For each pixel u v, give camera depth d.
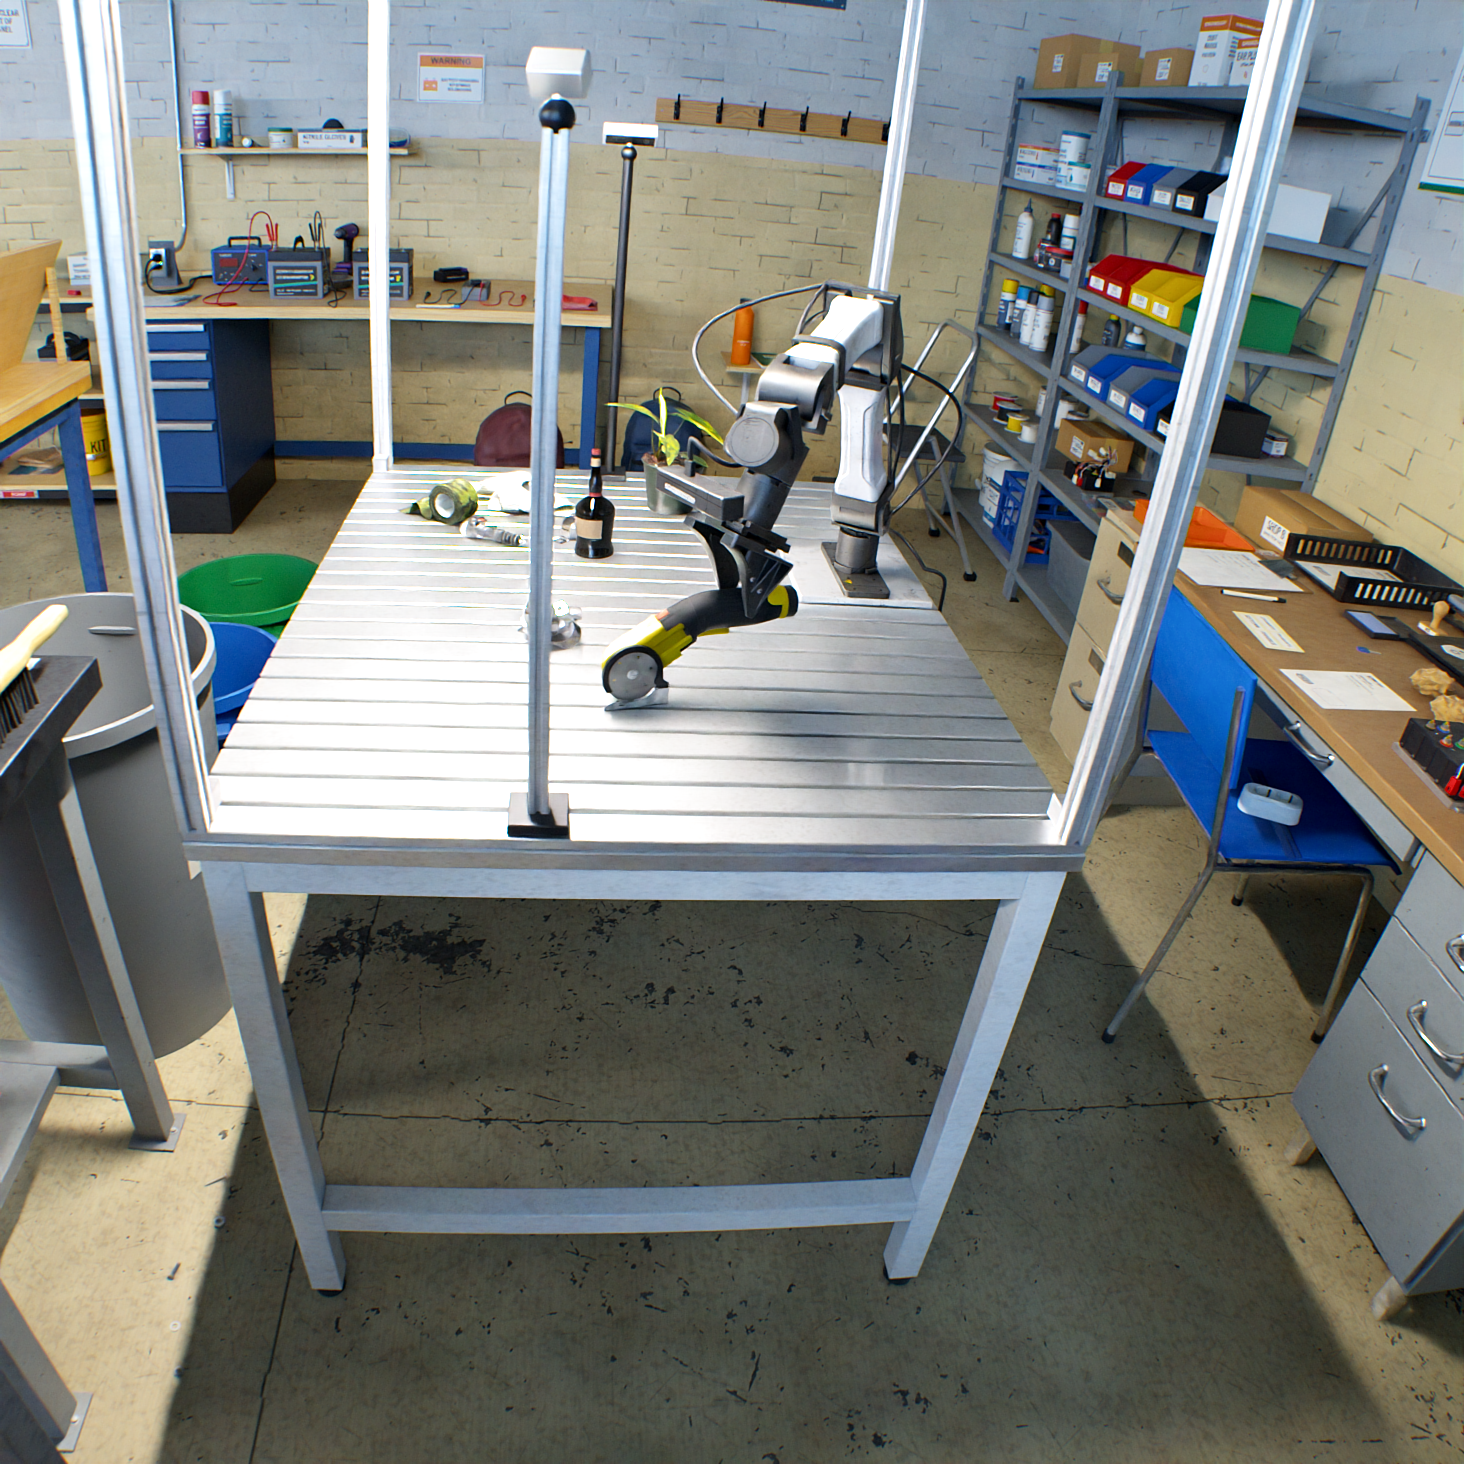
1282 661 1.869
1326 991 2.208
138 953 1.655
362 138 3.592
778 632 1.488
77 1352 1.317
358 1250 1.527
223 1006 1.880
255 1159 1.640
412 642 1.369
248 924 1.073
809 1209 1.427
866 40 3.674
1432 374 2.318
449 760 1.146
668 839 1.063
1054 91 3.421
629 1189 1.430
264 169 3.735
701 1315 1.499
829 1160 1.763
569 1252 1.570
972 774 1.216
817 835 1.090
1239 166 0.777
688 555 1.700
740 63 3.694
